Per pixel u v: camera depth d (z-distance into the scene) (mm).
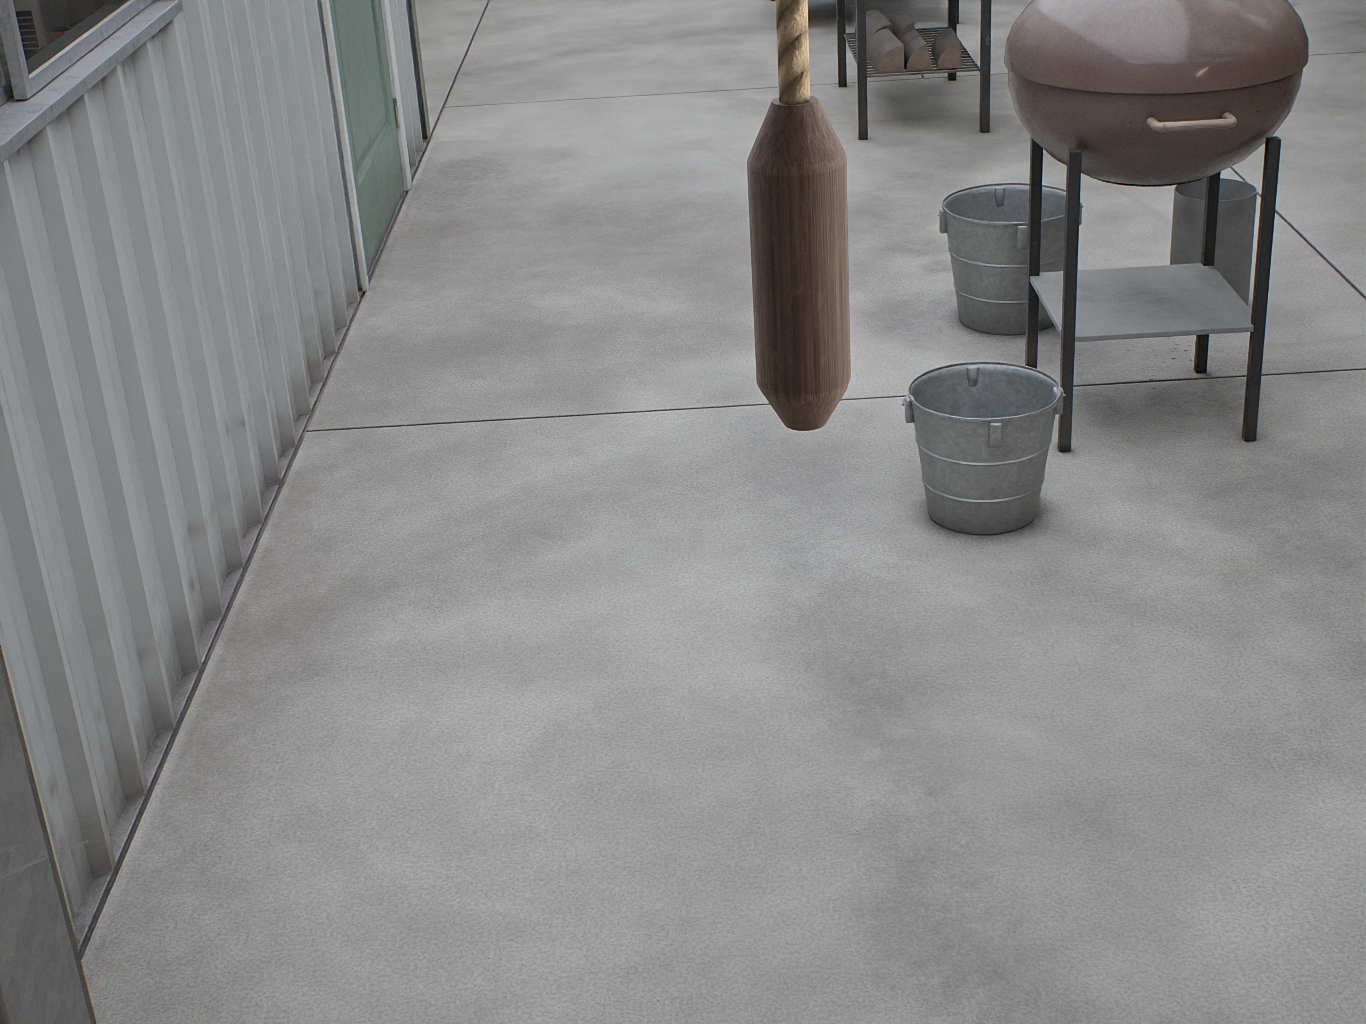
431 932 2527
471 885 2616
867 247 5083
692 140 6209
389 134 5607
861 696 3008
